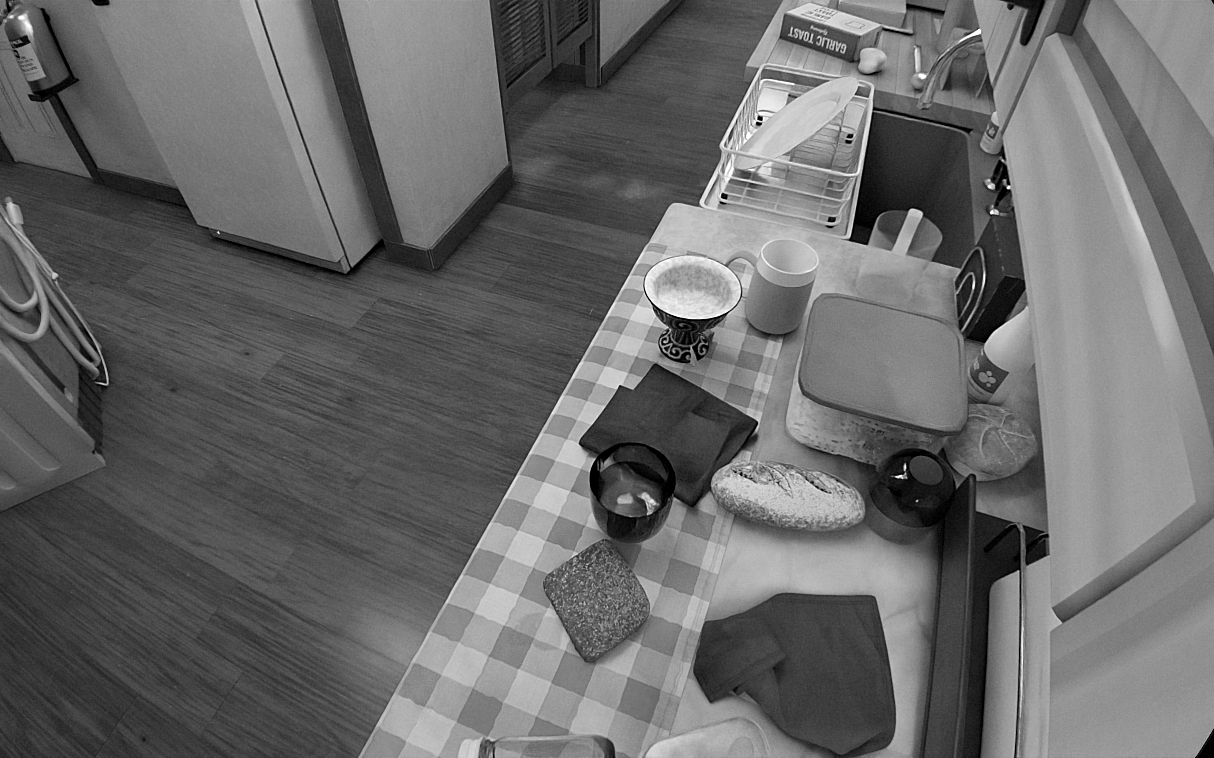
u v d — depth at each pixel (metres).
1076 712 0.105
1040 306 0.184
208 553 1.602
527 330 2.159
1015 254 0.792
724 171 1.110
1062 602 0.125
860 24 1.517
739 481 0.659
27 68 2.146
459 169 2.356
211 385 2.000
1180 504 0.096
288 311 2.235
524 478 0.718
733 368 0.828
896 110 1.423
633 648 0.590
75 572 1.548
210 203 2.300
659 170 2.846
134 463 1.792
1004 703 0.505
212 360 2.076
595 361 0.838
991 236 0.838
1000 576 0.616
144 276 2.391
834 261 0.978
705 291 0.821
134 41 1.800
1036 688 0.476
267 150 1.949
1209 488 0.091
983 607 0.595
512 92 2.613
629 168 2.860
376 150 2.037
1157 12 0.137
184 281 2.363
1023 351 0.676
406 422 1.897
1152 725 0.082
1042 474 0.711
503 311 2.224
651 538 0.665
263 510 1.693
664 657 0.584
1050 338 0.171
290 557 1.600
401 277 2.354
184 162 2.172
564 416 0.776
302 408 1.935
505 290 2.299
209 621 1.478
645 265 0.973
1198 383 0.104
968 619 0.527
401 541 1.634
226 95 1.831
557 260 2.415
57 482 1.719
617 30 3.464
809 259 0.821
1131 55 0.163
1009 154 0.254
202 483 1.749
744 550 0.657
